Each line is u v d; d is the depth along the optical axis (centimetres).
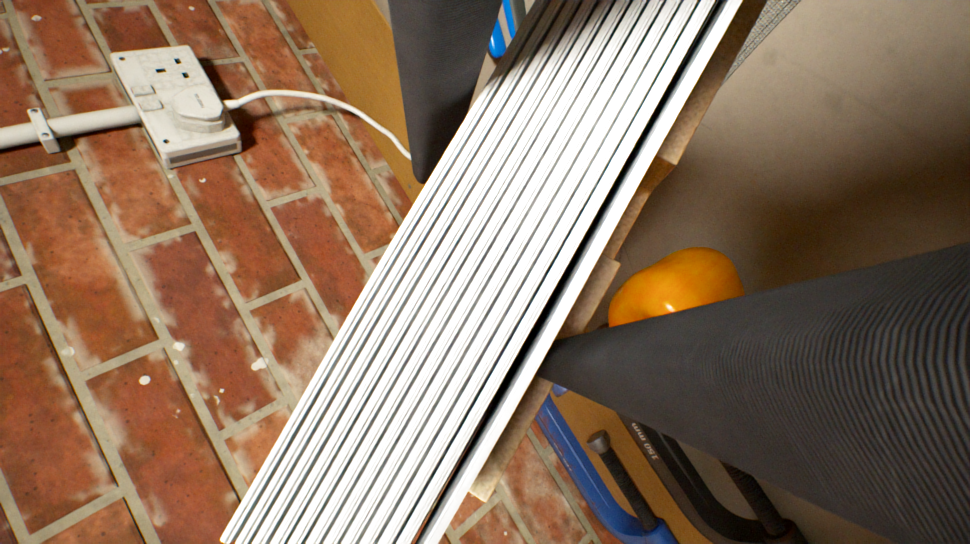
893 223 25.5
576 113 6.2
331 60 67.2
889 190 25.0
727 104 29.6
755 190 30.3
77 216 47.5
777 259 30.9
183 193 53.3
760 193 30.1
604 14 6.4
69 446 40.1
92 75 54.2
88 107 52.3
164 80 53.8
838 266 28.3
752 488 37.5
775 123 27.9
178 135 51.9
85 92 52.8
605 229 6.1
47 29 53.6
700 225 34.2
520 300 6.1
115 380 43.4
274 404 48.6
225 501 43.3
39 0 54.5
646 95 6.7
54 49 53.1
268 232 55.4
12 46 51.2
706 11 6.2
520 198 6.3
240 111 60.4
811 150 27.1
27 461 38.5
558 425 56.7
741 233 32.1
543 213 6.3
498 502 54.5
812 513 36.3
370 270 59.5
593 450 51.0
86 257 46.4
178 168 53.8
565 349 6.7
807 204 28.3
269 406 48.3
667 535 49.0
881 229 26.0
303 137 62.8
